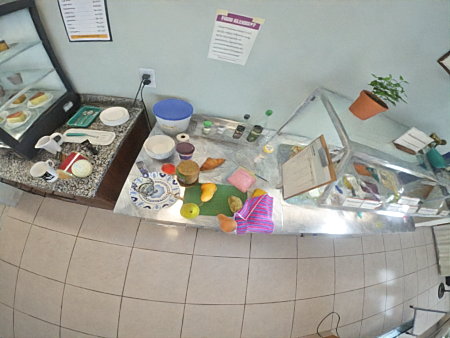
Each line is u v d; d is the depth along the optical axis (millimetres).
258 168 878
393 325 1162
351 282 1438
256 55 551
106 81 691
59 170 539
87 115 744
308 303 1253
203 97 797
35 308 697
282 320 1130
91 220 1244
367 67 503
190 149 709
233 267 1326
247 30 450
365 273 1523
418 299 1413
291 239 1573
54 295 829
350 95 665
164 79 693
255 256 1415
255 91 734
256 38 480
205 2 353
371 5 262
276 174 885
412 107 625
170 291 1115
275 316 1145
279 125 956
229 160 861
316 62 540
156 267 1192
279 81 662
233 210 692
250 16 397
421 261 1788
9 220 990
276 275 1357
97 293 958
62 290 877
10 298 645
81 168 581
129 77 676
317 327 1116
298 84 663
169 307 1041
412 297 1422
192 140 874
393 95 389
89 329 762
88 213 1265
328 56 503
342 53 475
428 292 1499
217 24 434
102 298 947
